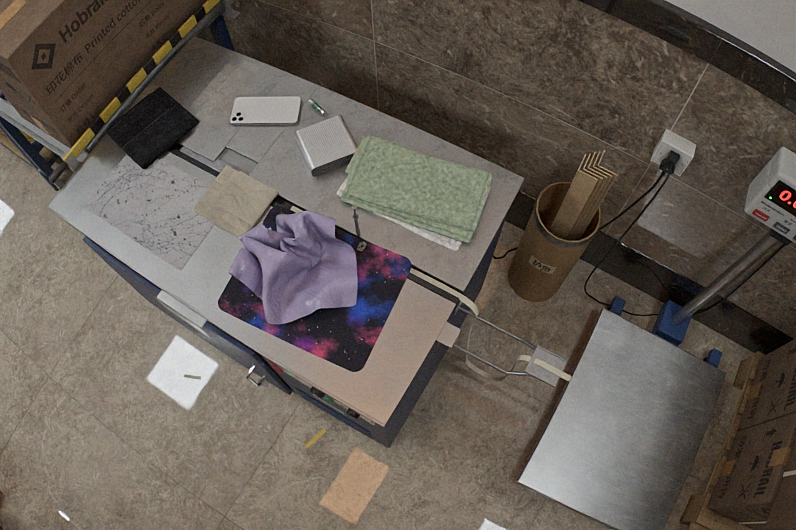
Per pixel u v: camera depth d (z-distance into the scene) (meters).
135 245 1.187
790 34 0.821
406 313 1.085
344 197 1.182
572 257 1.526
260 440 1.715
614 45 1.114
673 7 0.948
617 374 1.630
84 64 1.199
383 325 1.075
